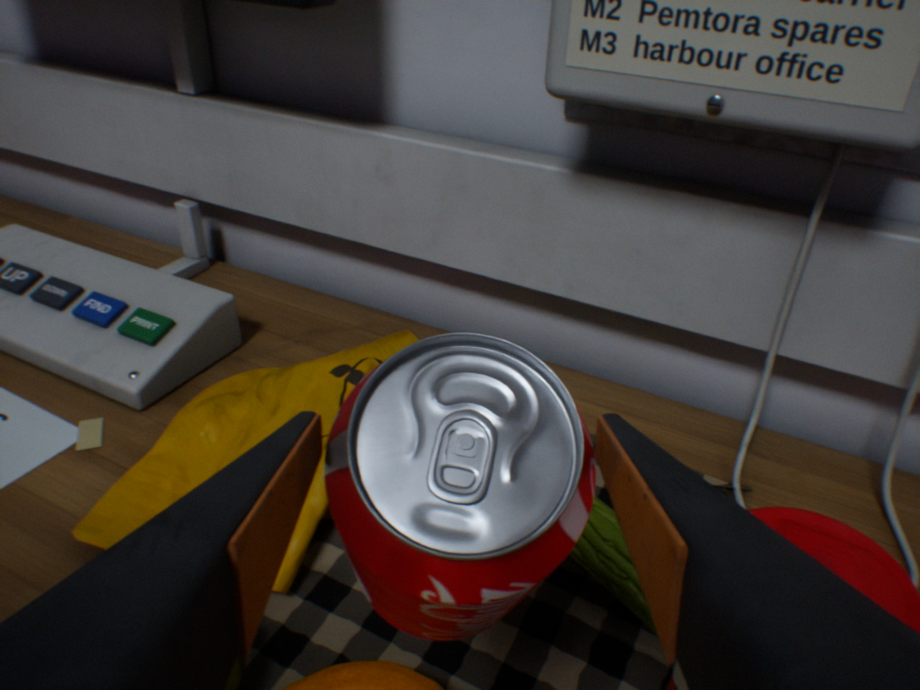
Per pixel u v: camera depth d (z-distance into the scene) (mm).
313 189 620
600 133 509
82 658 74
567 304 589
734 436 532
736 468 486
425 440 153
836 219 441
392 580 151
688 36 368
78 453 493
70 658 74
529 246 545
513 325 625
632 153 505
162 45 663
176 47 617
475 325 645
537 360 159
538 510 148
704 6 358
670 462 133
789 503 475
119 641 77
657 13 370
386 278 669
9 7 736
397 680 319
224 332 586
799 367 522
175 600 86
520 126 535
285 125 601
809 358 484
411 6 531
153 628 81
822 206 421
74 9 694
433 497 148
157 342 549
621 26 381
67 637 77
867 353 464
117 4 665
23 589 398
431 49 540
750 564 95
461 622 186
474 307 636
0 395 543
